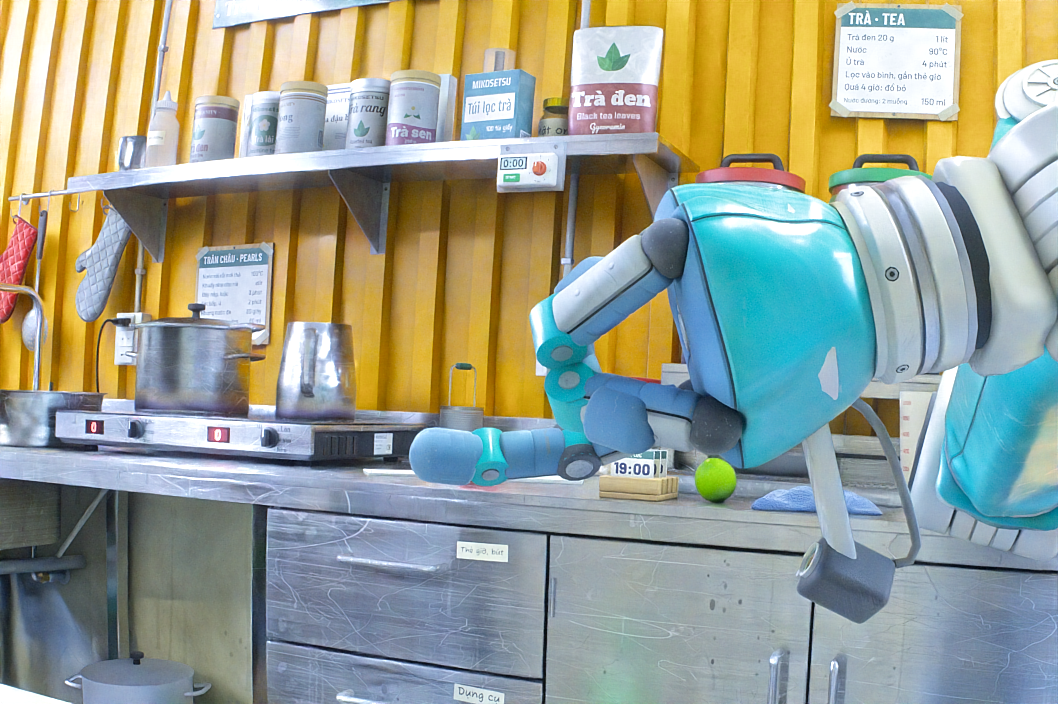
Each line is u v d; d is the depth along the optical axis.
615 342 2.130
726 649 1.382
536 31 2.159
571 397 0.313
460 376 2.223
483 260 2.178
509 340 2.191
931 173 1.940
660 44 1.935
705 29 2.065
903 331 0.310
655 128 1.947
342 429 1.786
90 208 2.471
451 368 2.030
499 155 1.870
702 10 2.065
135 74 2.426
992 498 0.485
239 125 2.363
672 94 2.064
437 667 1.498
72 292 2.519
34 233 2.449
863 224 0.310
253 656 1.600
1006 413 0.412
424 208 2.211
